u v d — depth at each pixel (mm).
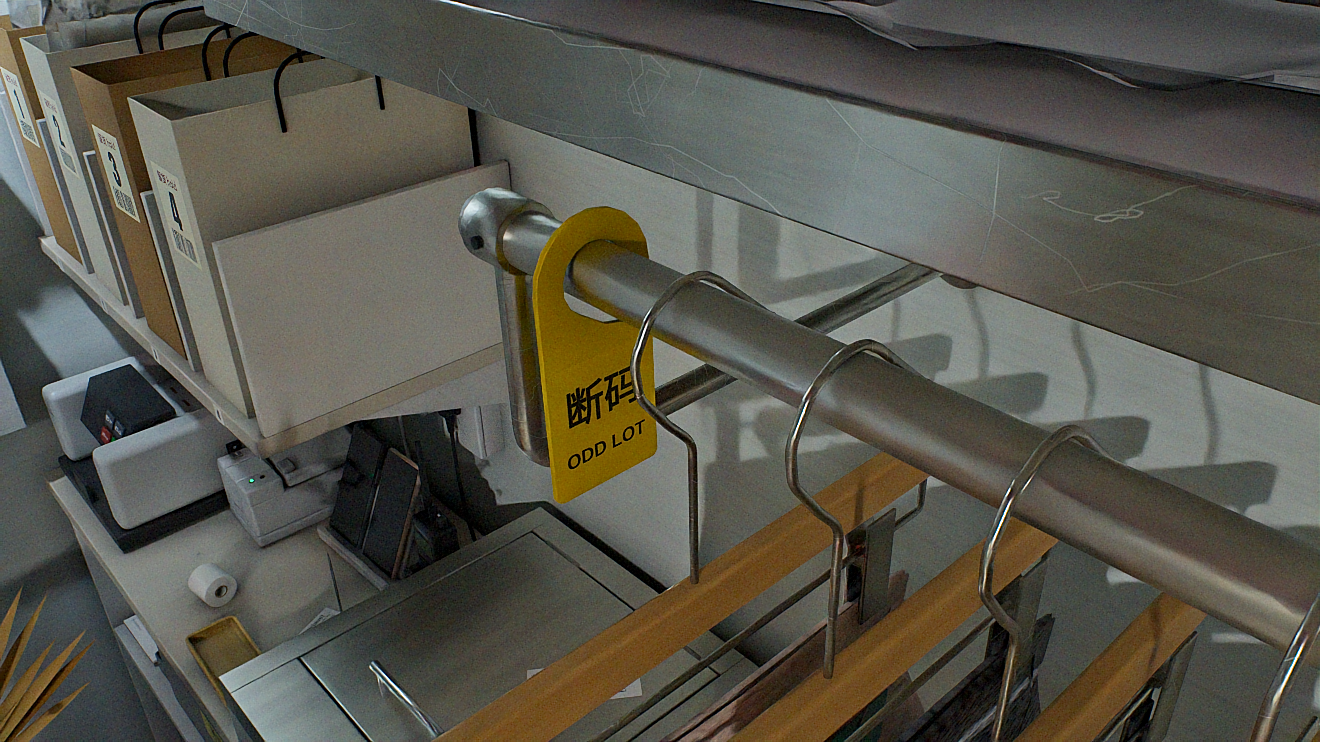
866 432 309
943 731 475
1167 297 152
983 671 501
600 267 387
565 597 1139
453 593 1149
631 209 967
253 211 970
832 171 190
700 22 265
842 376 314
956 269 177
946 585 427
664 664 1051
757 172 204
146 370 1579
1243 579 238
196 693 1206
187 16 1208
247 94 1035
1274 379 144
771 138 198
